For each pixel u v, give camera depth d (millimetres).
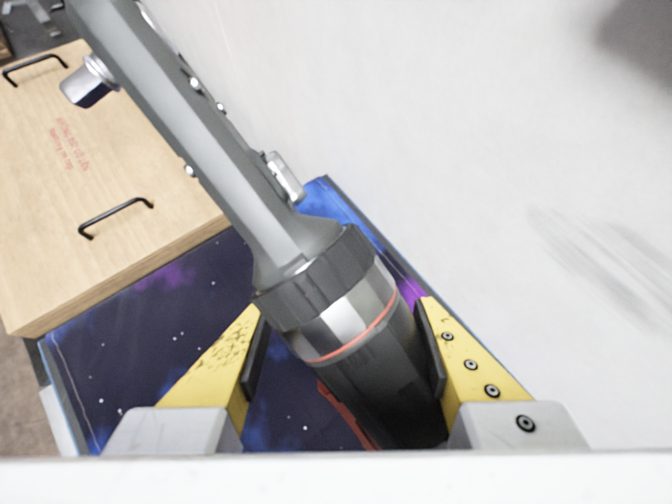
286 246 71
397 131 291
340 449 327
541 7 150
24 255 508
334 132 394
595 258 200
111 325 374
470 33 184
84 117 637
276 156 77
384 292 78
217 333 374
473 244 294
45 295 481
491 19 171
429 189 301
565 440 57
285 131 539
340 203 456
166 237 528
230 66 584
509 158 210
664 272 172
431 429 83
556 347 280
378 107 294
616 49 137
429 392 82
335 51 299
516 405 63
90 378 350
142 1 905
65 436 351
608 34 136
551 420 61
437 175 280
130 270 516
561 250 218
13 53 802
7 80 651
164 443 59
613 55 138
